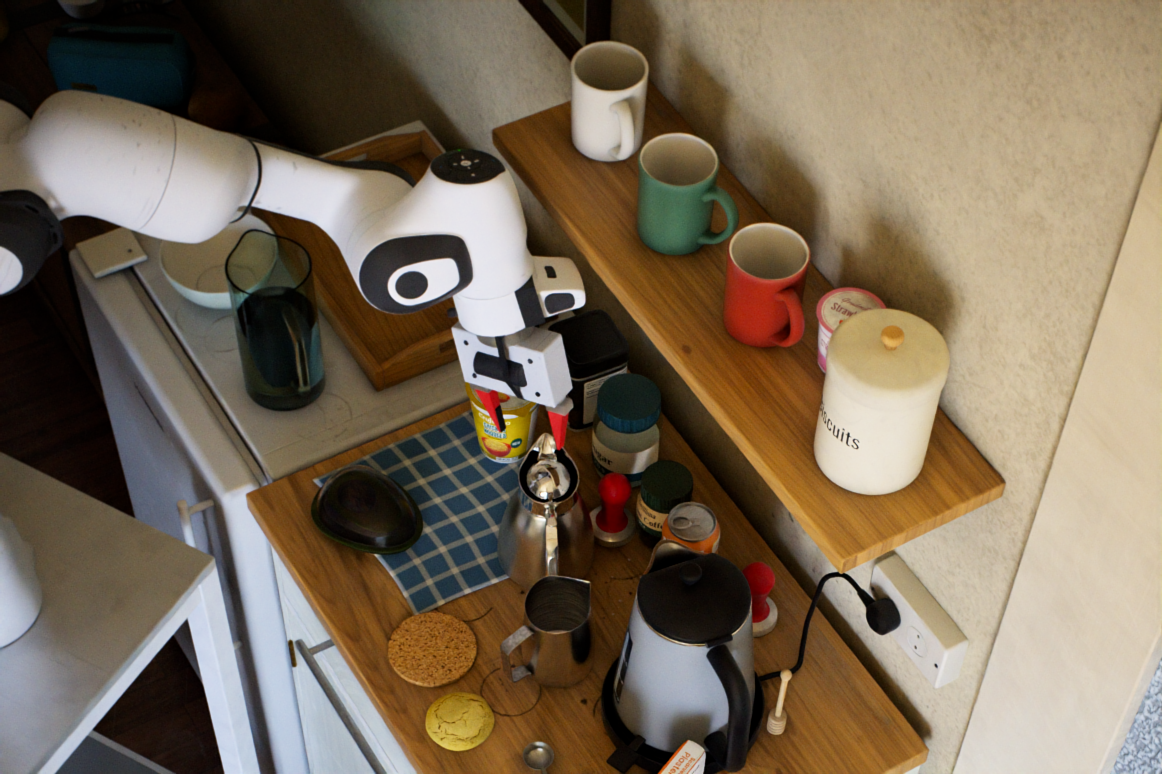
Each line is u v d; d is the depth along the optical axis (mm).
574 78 2103
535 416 2442
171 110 3385
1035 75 1660
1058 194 1700
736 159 2156
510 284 2059
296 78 3330
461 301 2080
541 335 2130
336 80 3162
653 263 2094
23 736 2281
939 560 2142
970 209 1820
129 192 1839
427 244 1992
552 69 2459
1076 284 1731
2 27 3406
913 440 1888
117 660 2344
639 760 2255
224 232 2655
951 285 1899
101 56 3284
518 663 2333
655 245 2092
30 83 3400
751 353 2033
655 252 2102
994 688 2109
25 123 1878
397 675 2314
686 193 2027
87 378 3656
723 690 2174
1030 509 1945
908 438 1881
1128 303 1643
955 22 1723
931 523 1936
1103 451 1761
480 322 2086
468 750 2265
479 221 2000
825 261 2084
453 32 2677
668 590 2125
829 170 2002
